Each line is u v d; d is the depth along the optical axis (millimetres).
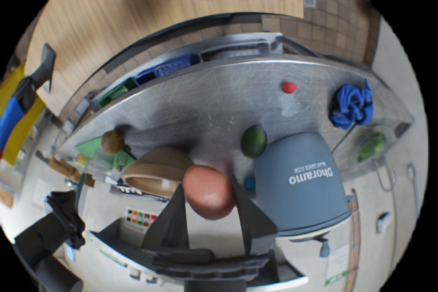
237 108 248
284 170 283
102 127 294
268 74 174
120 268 606
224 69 176
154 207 877
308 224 182
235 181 127
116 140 279
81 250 717
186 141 358
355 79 111
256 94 214
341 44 392
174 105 245
